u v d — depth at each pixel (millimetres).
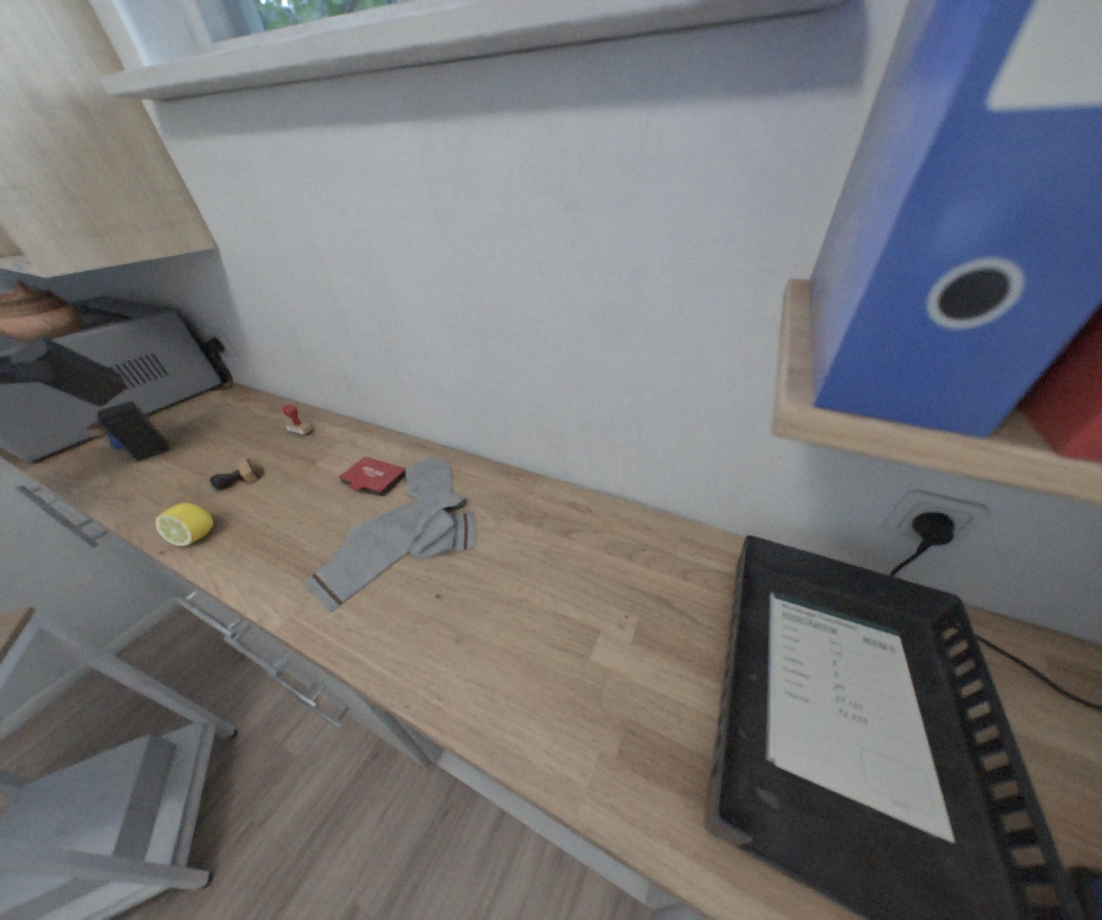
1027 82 124
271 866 976
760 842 357
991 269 151
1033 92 125
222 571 611
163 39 640
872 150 255
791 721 420
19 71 566
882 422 198
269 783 1106
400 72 471
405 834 1017
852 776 382
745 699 450
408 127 505
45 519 1176
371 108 512
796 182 376
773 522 619
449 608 553
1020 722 429
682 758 410
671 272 471
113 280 1123
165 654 1404
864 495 529
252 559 628
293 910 918
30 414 818
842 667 463
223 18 663
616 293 514
